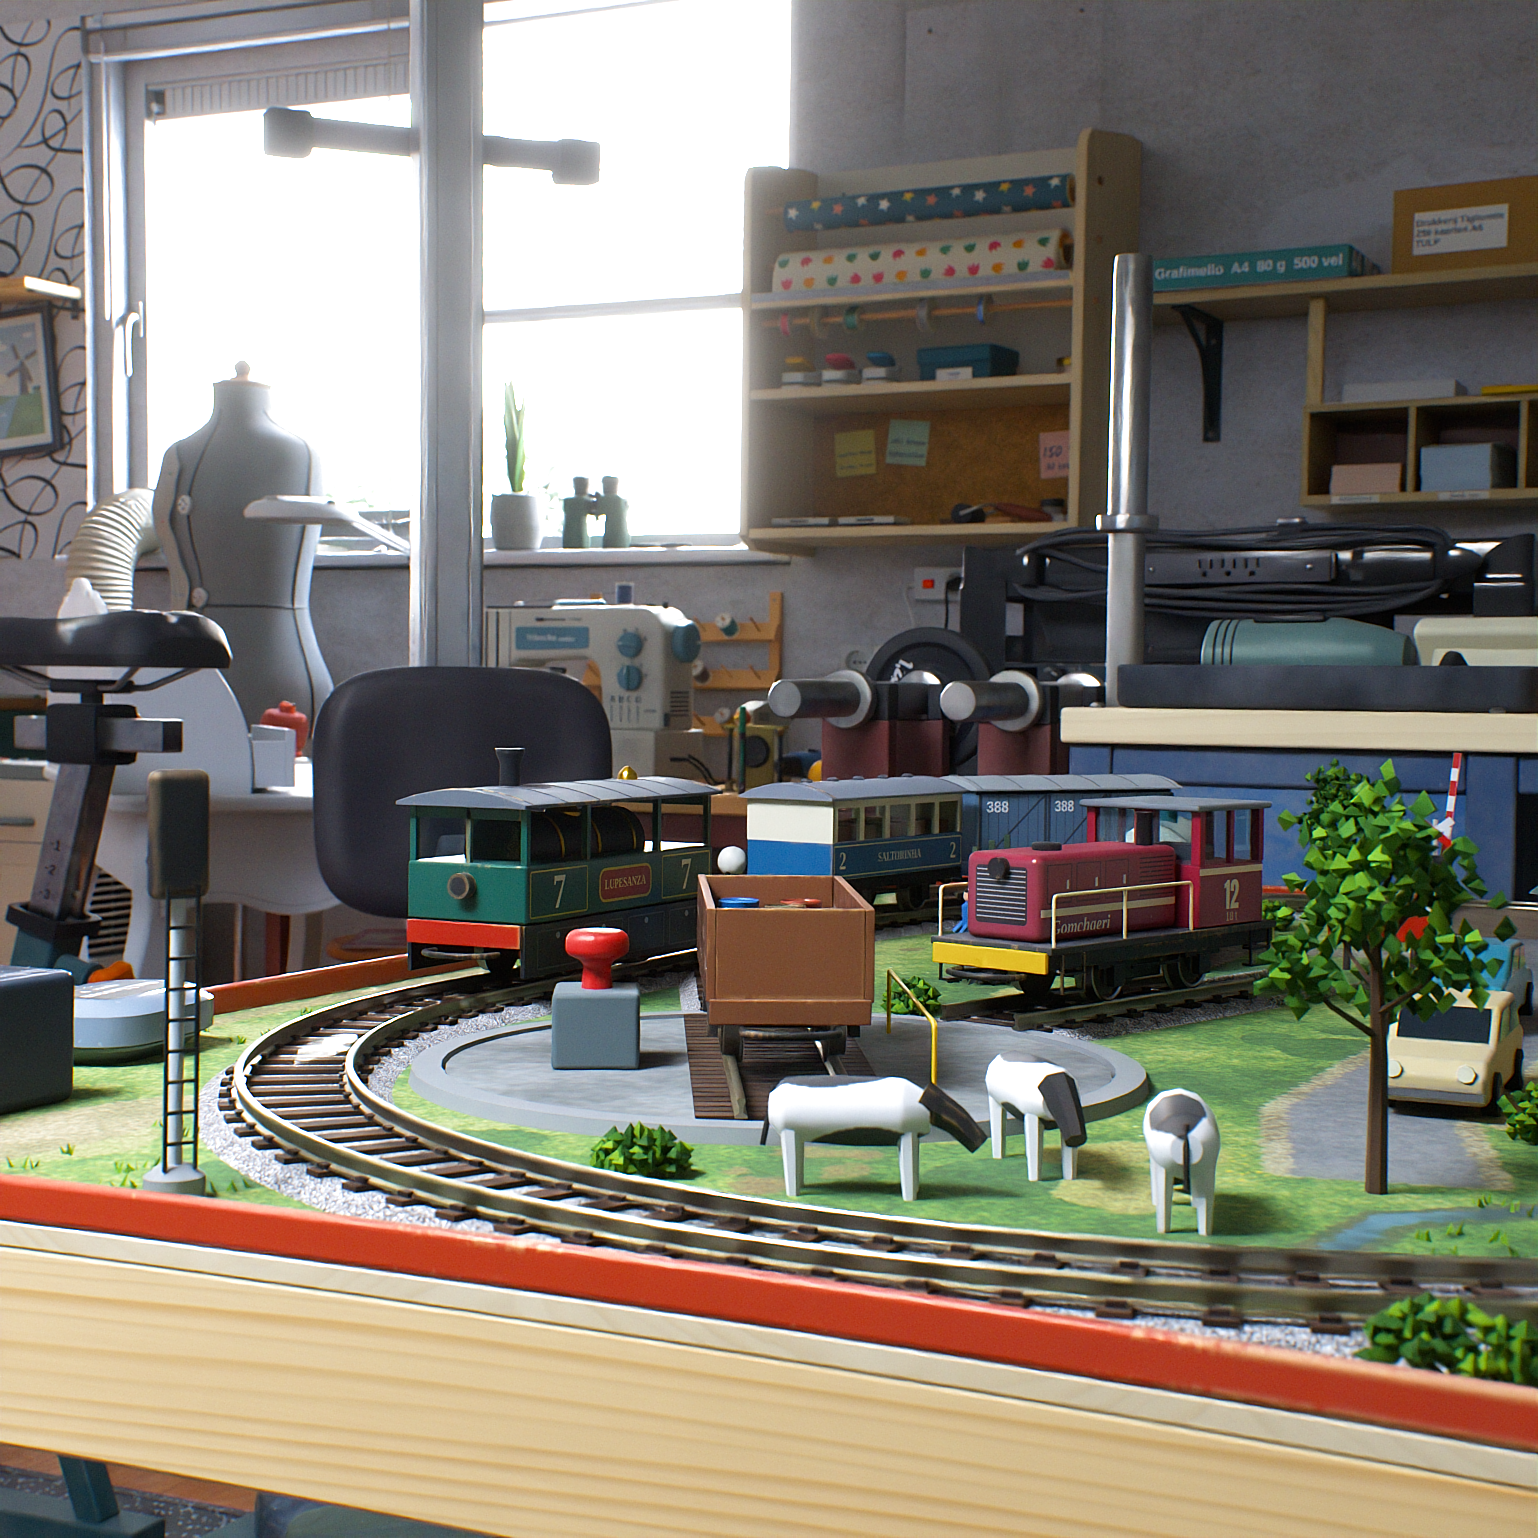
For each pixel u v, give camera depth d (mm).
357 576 4658
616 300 4404
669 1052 846
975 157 4053
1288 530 2365
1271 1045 909
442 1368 541
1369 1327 471
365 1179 616
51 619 2351
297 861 2889
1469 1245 592
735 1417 507
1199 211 3879
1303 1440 452
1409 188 3730
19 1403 599
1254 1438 457
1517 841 1500
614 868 1013
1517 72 3658
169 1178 618
